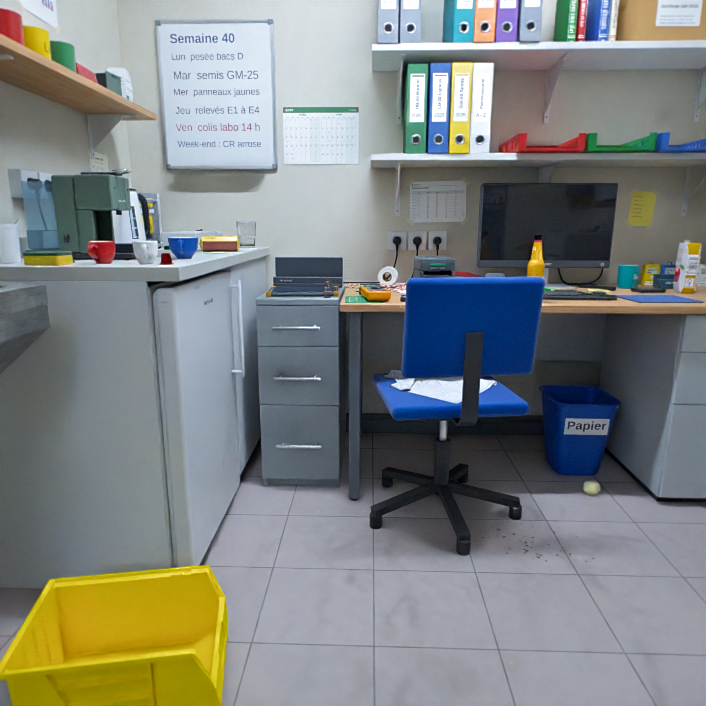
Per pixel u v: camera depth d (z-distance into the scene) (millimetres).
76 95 1760
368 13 2276
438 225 2457
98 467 1442
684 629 1380
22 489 1465
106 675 1042
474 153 2109
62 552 1503
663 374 1960
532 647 1321
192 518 1496
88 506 1469
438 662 1275
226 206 2471
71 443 1430
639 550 1715
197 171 2442
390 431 2672
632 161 2162
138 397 1394
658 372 1994
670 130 2334
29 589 1528
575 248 2235
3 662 1019
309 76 2338
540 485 2143
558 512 1942
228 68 2330
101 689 1047
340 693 1191
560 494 2071
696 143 2220
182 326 1403
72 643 1278
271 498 2038
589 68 2269
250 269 2190
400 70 2245
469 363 1568
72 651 1282
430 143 2101
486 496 1895
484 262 2262
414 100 2074
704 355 1851
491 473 2245
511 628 1383
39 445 1434
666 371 1940
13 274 1335
